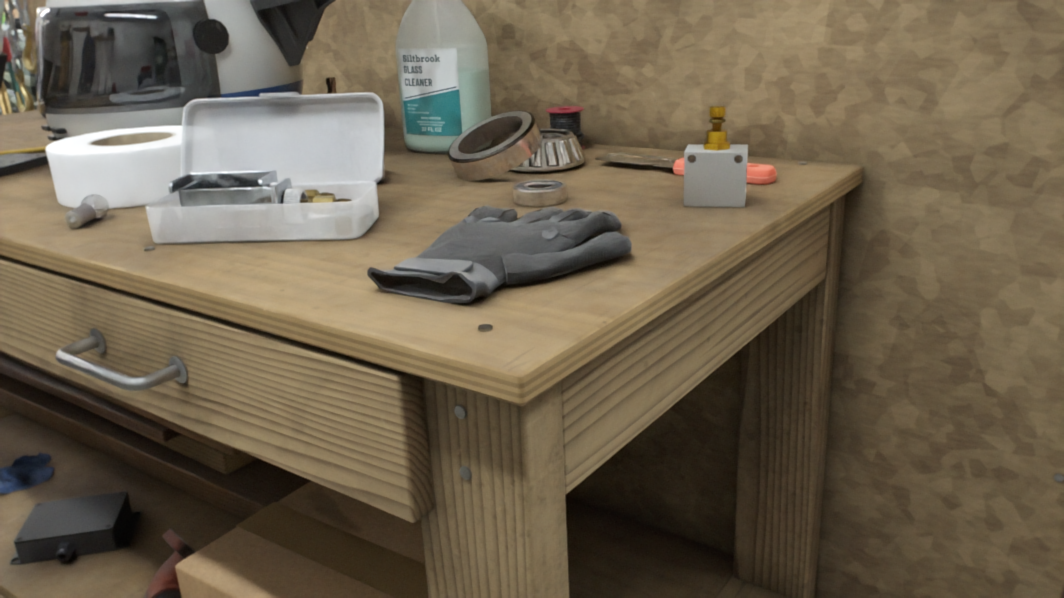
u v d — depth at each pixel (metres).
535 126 0.877
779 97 0.906
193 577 0.842
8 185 0.968
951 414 0.900
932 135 0.831
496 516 0.520
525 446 0.489
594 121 1.043
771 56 0.898
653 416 0.617
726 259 0.633
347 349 0.522
